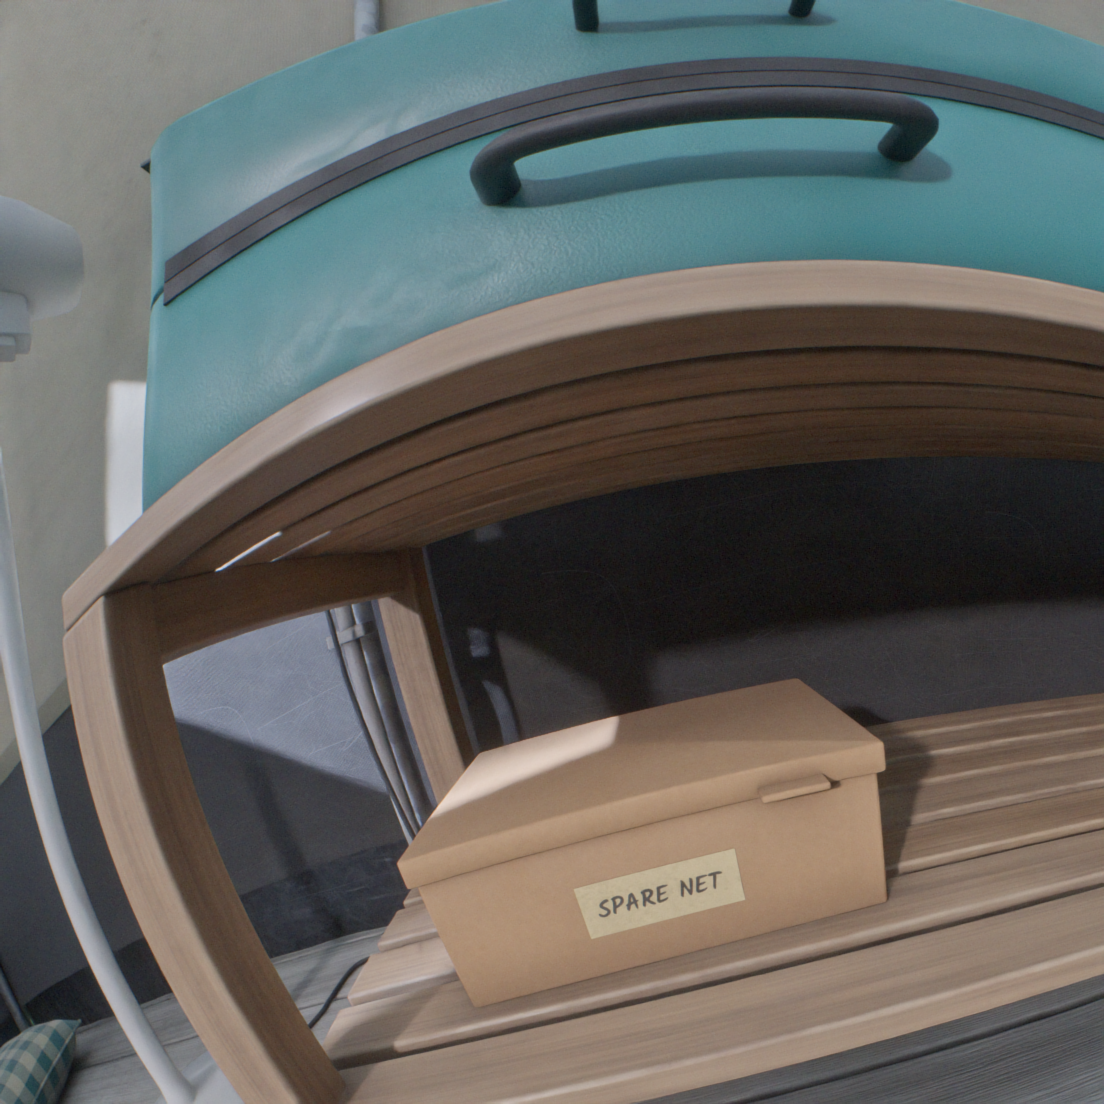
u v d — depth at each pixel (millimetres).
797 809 341
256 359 94
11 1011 399
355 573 370
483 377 146
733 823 333
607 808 303
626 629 658
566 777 351
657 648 676
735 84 89
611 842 316
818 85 95
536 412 208
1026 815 473
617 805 304
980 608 753
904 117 95
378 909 734
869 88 99
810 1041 302
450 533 465
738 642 700
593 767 360
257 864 628
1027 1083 445
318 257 79
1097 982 529
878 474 635
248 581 229
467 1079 285
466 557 563
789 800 337
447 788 574
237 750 553
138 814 149
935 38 76
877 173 132
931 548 699
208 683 497
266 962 234
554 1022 335
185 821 180
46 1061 371
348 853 678
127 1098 442
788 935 369
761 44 73
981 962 329
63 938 487
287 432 115
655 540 619
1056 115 111
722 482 601
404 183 74
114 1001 317
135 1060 510
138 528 96
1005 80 97
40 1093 333
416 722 533
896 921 370
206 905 192
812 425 364
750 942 366
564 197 110
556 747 417
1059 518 711
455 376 136
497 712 659
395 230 90
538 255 123
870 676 766
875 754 335
